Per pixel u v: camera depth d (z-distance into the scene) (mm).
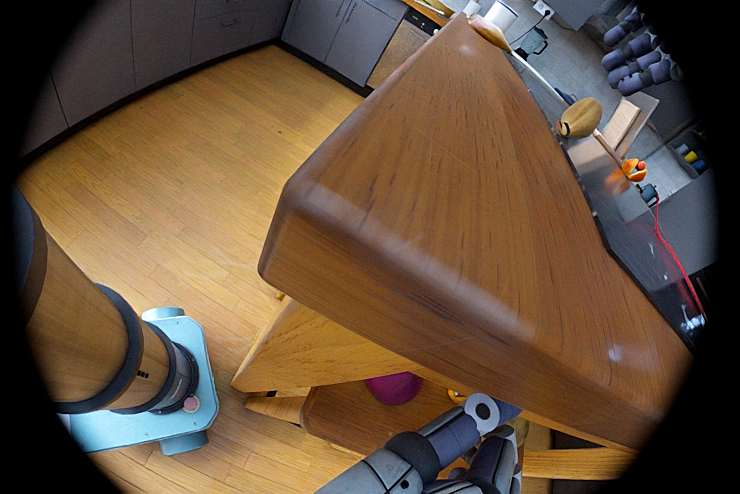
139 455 568
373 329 53
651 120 1632
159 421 516
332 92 2100
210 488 609
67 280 124
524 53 1850
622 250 95
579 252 69
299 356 136
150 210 980
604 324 55
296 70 2057
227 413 760
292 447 788
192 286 925
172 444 556
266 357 172
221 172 1241
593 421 61
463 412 93
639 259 111
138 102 1203
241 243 1110
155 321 635
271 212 1260
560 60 1903
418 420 303
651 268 122
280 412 401
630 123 541
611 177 230
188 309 877
